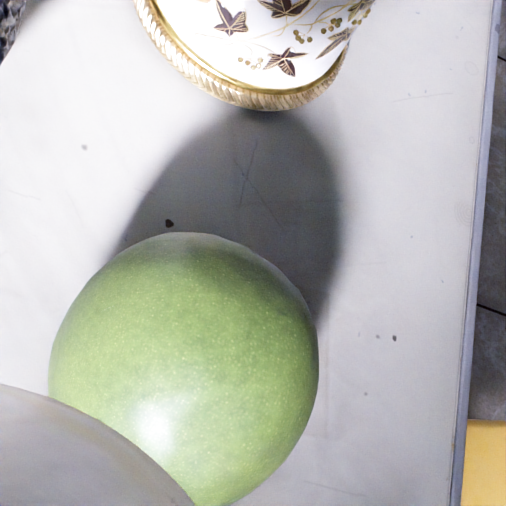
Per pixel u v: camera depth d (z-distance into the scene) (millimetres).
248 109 327
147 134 306
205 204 308
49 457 67
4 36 255
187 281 232
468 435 694
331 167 337
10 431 67
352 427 309
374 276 331
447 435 325
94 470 72
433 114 367
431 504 314
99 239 288
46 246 280
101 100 303
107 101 303
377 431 313
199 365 224
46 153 289
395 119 357
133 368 223
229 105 324
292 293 250
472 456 691
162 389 223
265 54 307
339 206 333
